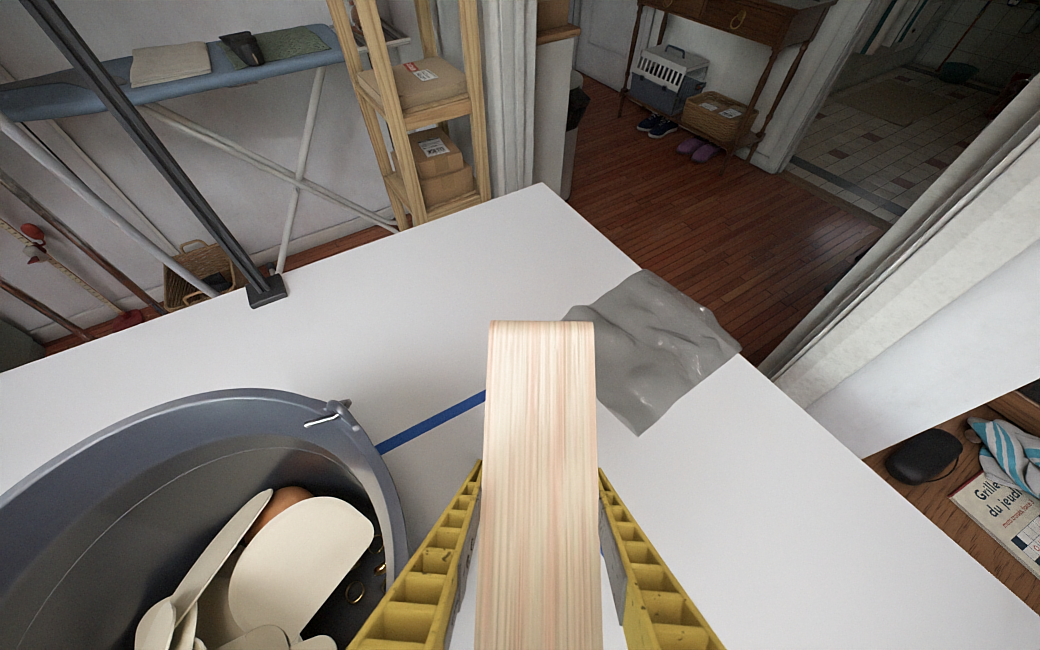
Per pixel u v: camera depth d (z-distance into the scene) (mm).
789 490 475
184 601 311
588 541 139
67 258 1461
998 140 428
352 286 694
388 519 254
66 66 1150
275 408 310
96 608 310
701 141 2452
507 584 136
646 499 470
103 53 1171
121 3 1126
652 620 96
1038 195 345
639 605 92
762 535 445
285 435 326
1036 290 381
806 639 388
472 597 412
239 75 1073
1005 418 776
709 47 2313
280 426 321
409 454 507
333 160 1733
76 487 285
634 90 2563
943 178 477
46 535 276
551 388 155
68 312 1582
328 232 1939
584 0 2932
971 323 434
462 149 1452
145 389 570
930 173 2300
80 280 1482
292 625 334
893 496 469
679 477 486
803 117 2053
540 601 135
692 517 457
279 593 340
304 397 305
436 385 569
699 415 536
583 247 752
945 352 465
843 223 2022
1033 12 2756
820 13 1765
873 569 424
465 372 582
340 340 621
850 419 606
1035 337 396
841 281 628
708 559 431
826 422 645
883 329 497
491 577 137
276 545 353
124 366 595
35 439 525
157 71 1054
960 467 718
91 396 564
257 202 1682
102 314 1642
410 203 1190
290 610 338
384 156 1330
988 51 2993
